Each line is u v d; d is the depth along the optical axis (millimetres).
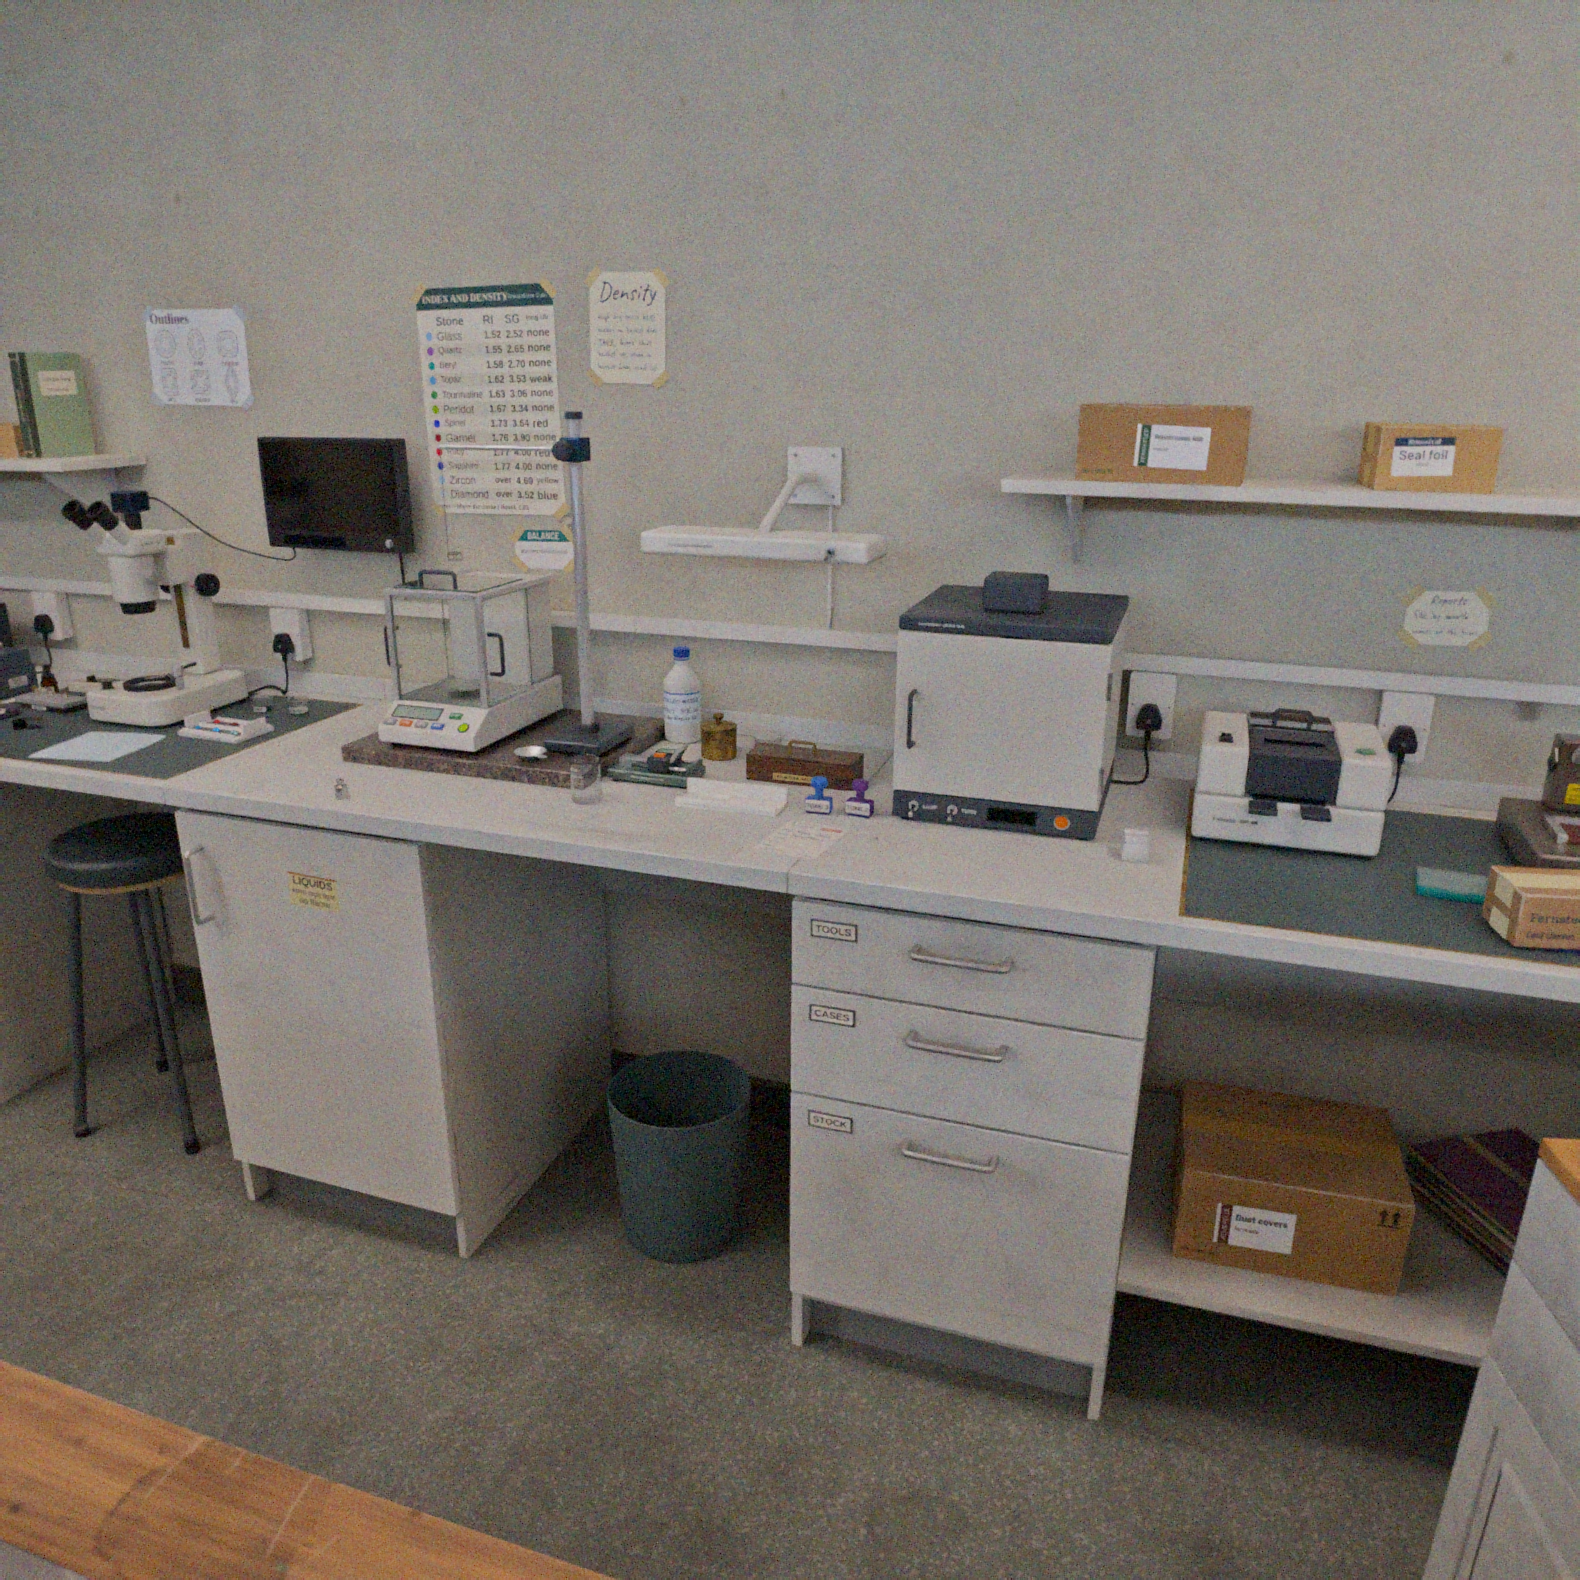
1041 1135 1711
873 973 1720
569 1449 1800
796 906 1728
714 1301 2099
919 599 2166
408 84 2183
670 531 1944
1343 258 1795
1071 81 1841
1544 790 1813
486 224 2216
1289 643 1985
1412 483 1702
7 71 2451
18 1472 703
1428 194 1735
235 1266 2168
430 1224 2258
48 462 2437
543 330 2241
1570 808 1775
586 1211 2326
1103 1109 1667
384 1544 664
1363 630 1942
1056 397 1988
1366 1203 1722
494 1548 663
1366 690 1968
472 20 2110
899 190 1969
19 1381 769
